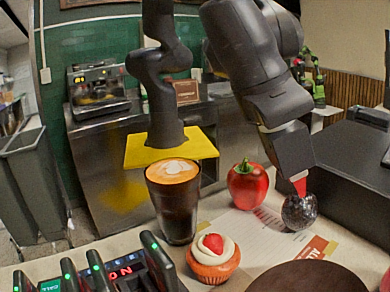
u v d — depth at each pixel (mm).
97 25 1575
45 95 1538
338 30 2362
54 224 1357
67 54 1530
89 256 189
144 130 1462
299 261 243
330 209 359
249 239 356
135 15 1707
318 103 2054
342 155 396
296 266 243
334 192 346
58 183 1674
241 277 285
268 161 2437
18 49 5722
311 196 332
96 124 1290
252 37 237
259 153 2175
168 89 809
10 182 1159
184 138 920
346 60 2438
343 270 208
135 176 1529
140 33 1759
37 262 302
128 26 1716
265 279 236
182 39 2021
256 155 2158
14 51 5656
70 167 1835
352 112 656
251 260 313
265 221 393
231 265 259
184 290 227
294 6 2596
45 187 1260
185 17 1953
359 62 2262
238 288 268
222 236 289
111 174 1429
